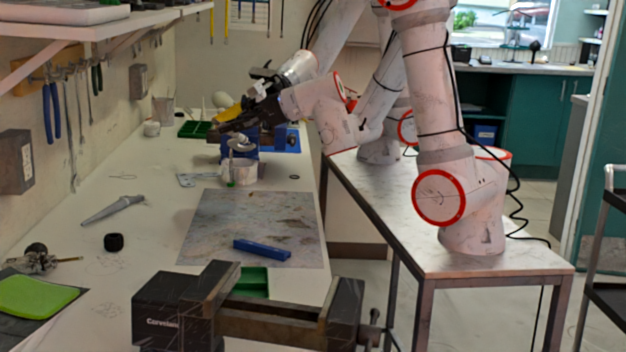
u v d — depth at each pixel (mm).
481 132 5068
